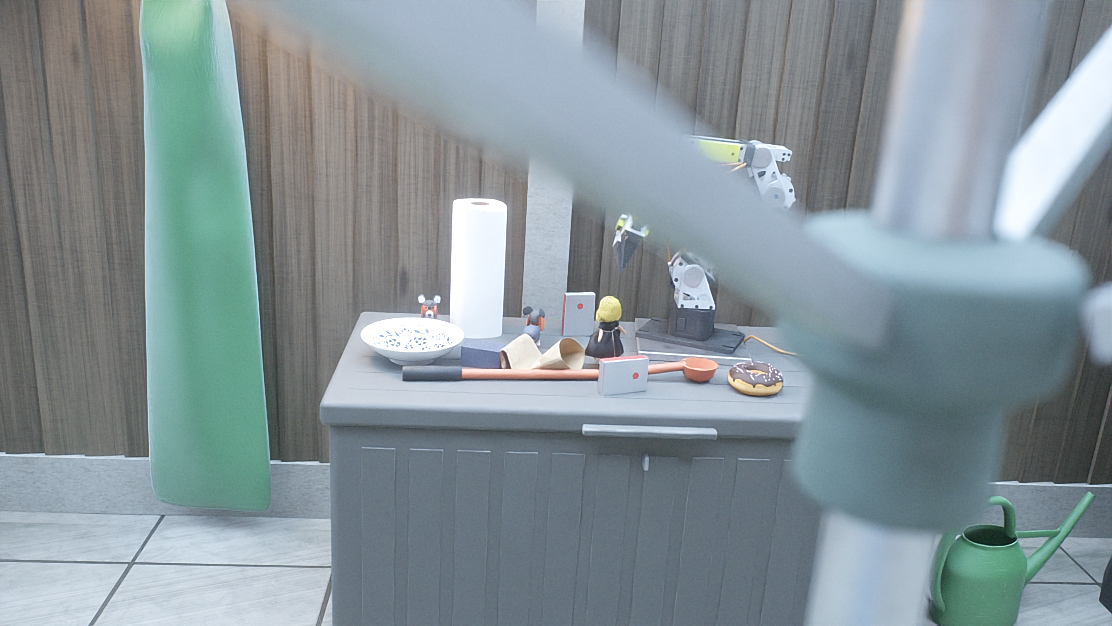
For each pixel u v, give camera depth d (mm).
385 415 1689
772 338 2150
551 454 1743
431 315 2010
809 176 2232
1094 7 2135
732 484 1779
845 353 292
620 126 160
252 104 2117
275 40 2073
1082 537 2549
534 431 1716
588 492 1770
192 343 2110
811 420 329
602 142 158
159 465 2262
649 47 2124
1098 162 2244
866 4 2116
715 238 191
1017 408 2436
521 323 2151
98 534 2301
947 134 286
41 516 2363
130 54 2076
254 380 2198
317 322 2270
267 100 2120
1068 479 2506
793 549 1825
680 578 1833
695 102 2169
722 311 2315
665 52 2121
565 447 1740
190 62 1914
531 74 142
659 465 1757
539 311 1994
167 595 2086
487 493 1758
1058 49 2165
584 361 1942
